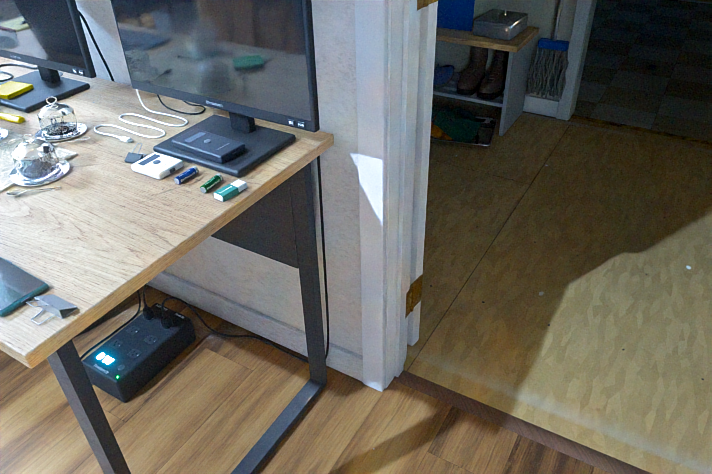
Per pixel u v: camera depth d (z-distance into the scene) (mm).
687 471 1342
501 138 2809
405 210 1283
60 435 1455
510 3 2824
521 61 2750
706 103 3133
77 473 1366
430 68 1210
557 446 1403
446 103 3178
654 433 1430
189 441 1437
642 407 1496
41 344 702
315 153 1133
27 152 1001
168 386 1582
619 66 3635
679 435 1423
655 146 2716
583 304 1825
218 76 1031
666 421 1458
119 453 924
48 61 1278
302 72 930
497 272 1965
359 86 1083
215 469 1372
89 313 754
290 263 1346
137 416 1501
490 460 1379
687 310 1792
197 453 1408
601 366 1613
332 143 1180
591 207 2289
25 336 712
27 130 1219
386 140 1133
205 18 975
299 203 1228
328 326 1517
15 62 1599
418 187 1365
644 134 2824
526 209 2285
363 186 1207
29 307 756
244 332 1750
